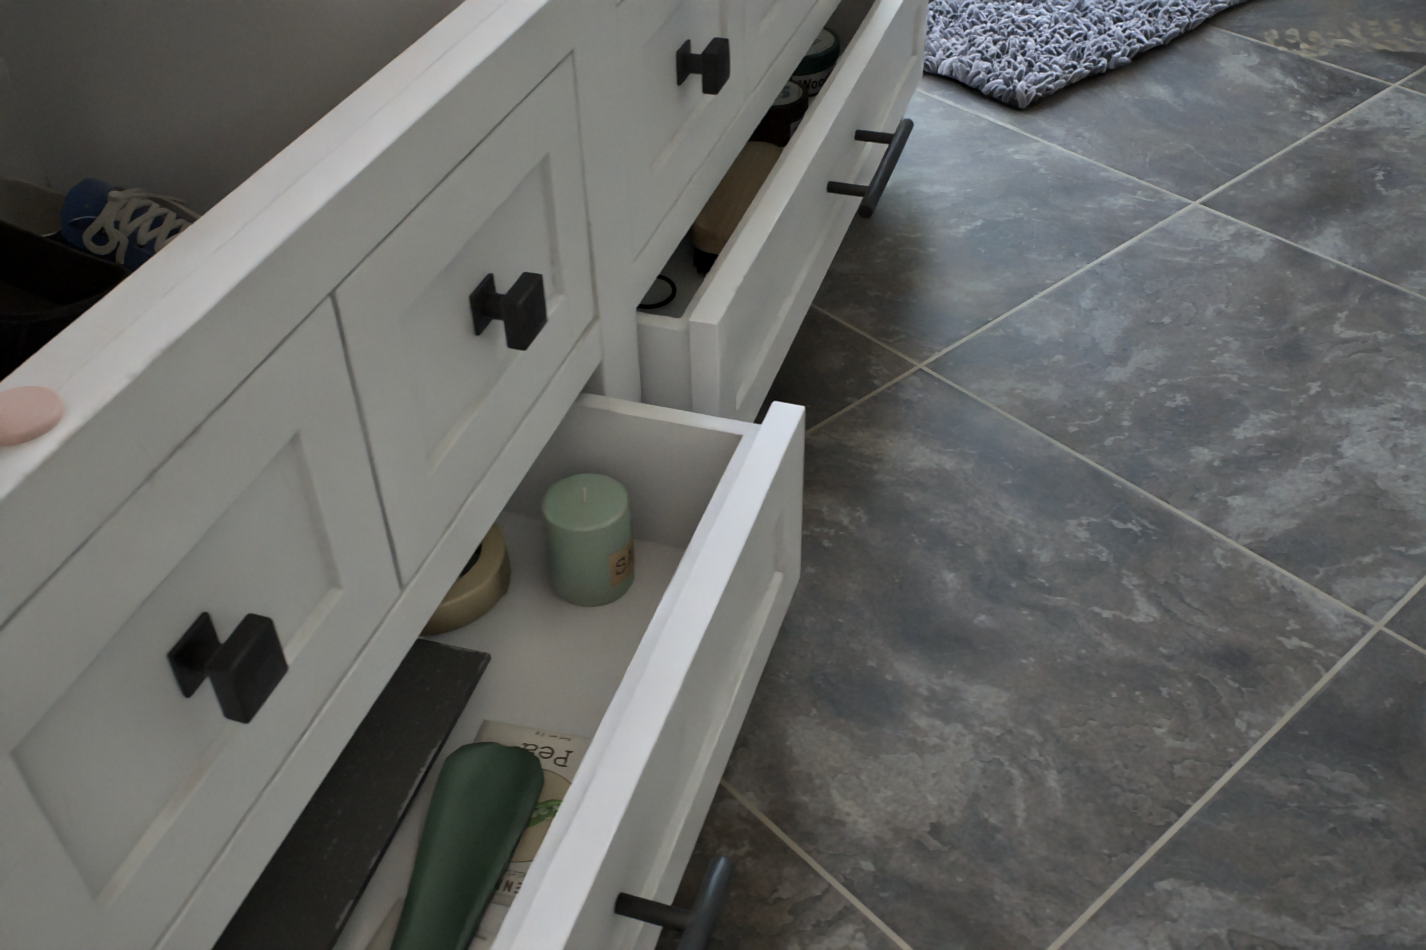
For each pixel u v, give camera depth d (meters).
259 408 0.464
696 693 0.626
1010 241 1.299
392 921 0.628
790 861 0.773
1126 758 0.824
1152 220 1.325
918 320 1.197
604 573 0.772
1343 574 0.942
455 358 0.615
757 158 1.130
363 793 0.661
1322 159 1.417
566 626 0.776
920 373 1.136
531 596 0.796
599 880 0.528
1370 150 1.431
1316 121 1.486
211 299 0.429
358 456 0.535
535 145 0.641
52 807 0.408
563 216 0.689
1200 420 1.079
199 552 0.456
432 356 0.593
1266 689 0.863
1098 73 1.593
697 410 0.861
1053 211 1.342
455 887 0.635
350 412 0.523
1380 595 0.925
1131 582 0.940
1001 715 0.852
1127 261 1.267
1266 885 0.754
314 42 0.730
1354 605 0.919
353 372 0.521
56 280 0.639
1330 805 0.794
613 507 0.762
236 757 0.490
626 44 0.728
